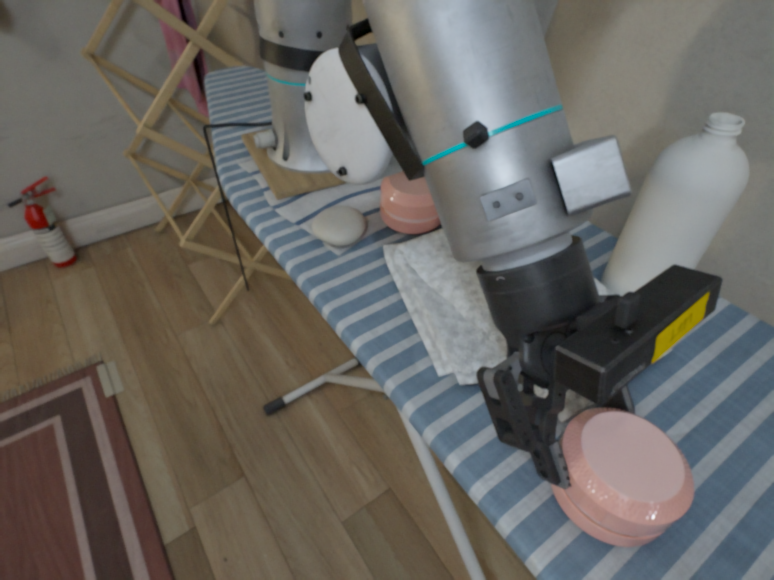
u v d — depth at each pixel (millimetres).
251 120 849
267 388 1468
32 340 1604
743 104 476
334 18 582
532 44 273
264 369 1521
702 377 448
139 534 1157
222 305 1626
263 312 1705
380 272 553
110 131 1803
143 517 1185
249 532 1165
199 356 1558
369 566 1113
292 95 633
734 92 478
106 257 1922
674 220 428
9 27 1487
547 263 297
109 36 1638
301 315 1695
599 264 566
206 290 1786
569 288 302
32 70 1574
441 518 1191
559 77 629
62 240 1821
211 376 1500
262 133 691
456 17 261
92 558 1120
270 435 1353
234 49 1584
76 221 1910
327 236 569
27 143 1679
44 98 1634
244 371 1515
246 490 1239
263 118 856
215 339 1611
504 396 306
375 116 326
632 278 485
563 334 334
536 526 349
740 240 526
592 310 302
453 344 449
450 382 441
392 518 1190
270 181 673
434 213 589
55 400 1428
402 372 448
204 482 1254
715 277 293
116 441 1332
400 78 293
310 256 573
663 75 525
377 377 453
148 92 1801
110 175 1892
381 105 317
